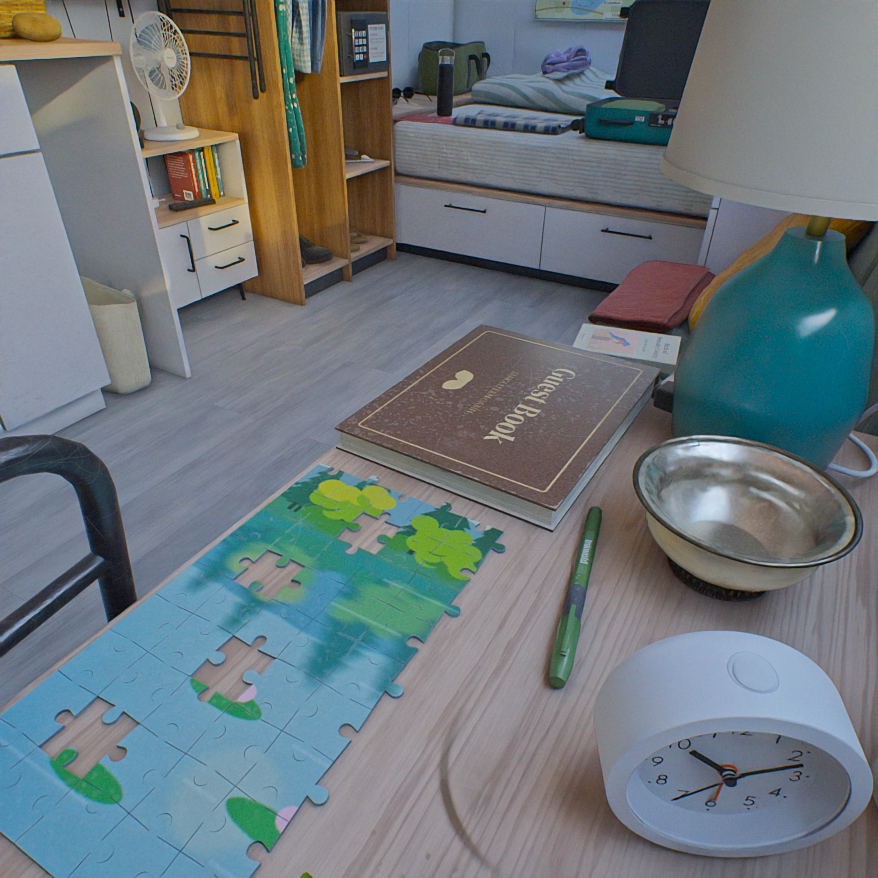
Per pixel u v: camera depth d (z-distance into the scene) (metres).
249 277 2.654
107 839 0.273
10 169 1.541
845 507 0.371
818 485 0.391
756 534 0.413
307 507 0.450
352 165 2.849
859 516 0.362
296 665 0.344
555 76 3.575
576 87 3.222
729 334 0.440
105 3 2.159
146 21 2.327
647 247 2.615
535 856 0.271
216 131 2.432
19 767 0.298
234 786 0.291
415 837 0.277
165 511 1.613
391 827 0.280
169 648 0.352
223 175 2.514
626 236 2.635
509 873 0.266
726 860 0.272
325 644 0.355
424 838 0.276
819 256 0.417
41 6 1.650
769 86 0.334
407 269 3.078
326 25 2.423
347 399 2.074
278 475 1.740
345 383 2.160
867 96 0.311
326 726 0.315
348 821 0.282
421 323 2.569
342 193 2.730
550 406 0.531
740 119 0.349
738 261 1.477
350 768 0.301
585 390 0.553
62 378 1.793
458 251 3.039
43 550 1.497
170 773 0.296
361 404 2.050
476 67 3.564
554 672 0.332
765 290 0.428
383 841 0.275
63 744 0.309
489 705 0.328
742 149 0.351
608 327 1.391
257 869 0.266
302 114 2.648
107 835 0.275
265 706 0.324
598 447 0.483
